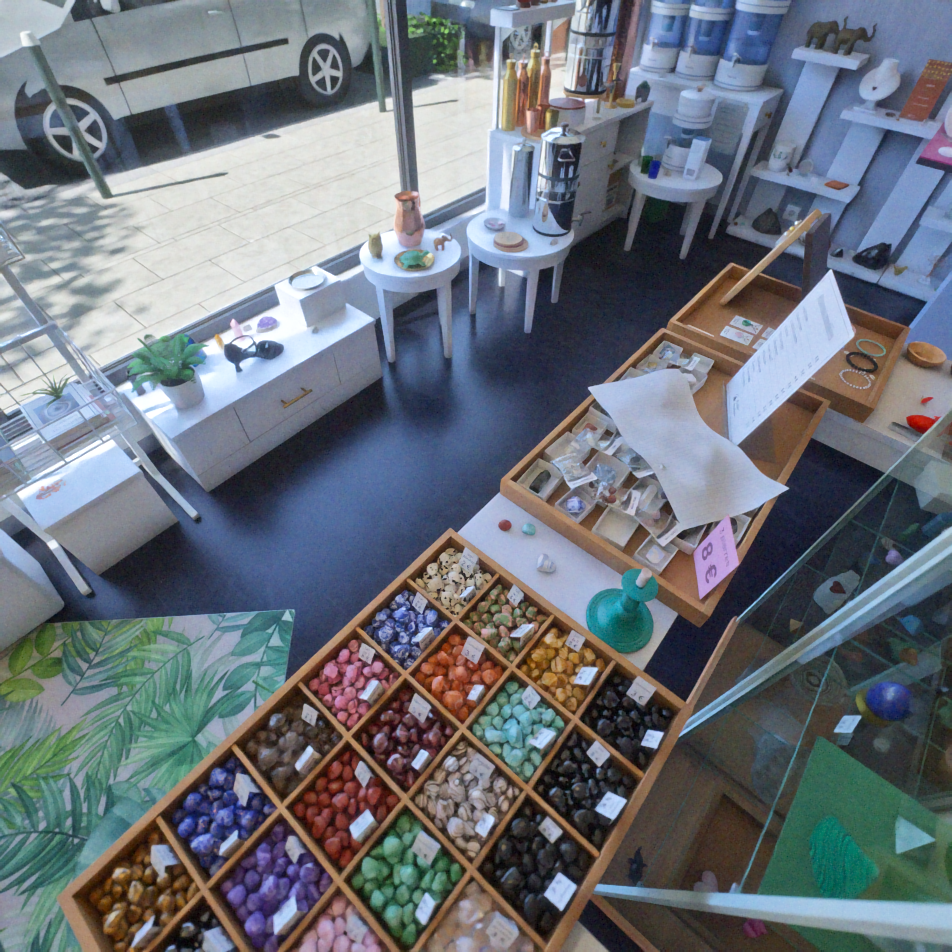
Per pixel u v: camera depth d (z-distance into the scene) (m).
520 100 2.438
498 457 2.012
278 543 1.745
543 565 0.801
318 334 2.015
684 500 0.849
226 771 0.595
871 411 1.015
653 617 0.762
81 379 1.529
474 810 0.581
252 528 1.784
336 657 0.709
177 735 1.346
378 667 0.671
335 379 2.100
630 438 0.942
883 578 0.665
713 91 2.779
